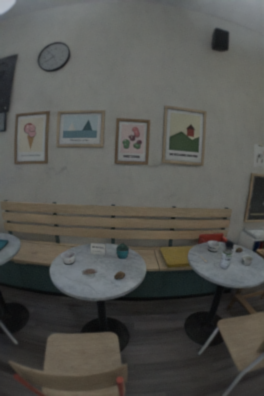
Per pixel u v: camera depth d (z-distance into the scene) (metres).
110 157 1.743
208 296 1.710
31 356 0.861
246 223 2.027
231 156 1.831
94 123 1.646
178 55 1.551
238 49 1.551
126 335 1.202
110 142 1.711
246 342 0.718
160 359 1.004
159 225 1.863
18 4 1.011
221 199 1.929
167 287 1.600
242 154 1.835
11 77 1.411
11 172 1.681
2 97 1.452
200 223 1.897
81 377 0.343
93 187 1.793
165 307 1.568
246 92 1.680
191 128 1.726
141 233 1.867
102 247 1.159
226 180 1.886
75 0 1.223
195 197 1.899
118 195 1.831
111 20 1.397
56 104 1.578
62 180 1.752
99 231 1.828
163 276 1.567
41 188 1.750
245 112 1.732
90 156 1.725
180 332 1.260
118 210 1.796
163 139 1.720
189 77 1.615
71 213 1.765
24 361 0.798
